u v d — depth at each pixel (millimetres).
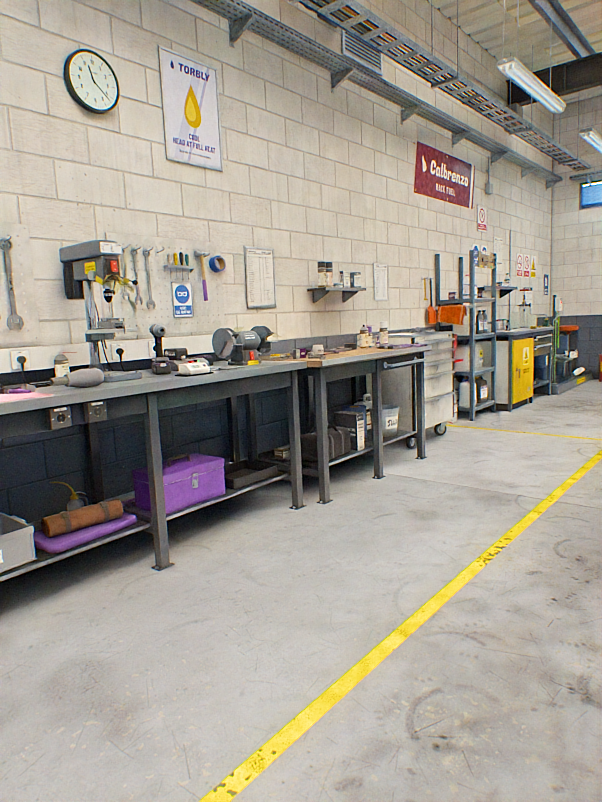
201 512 3483
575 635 2011
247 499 3696
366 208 4977
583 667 1832
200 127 3517
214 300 3664
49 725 1673
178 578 2598
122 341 3116
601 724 1580
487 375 6514
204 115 3536
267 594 2410
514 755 1484
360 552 2794
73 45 2877
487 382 6525
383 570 2587
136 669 1926
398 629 2098
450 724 1605
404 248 5519
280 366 3203
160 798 1398
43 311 2834
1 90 2626
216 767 1488
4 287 2665
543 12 5600
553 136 8791
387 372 4851
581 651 1917
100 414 2373
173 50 3340
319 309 4545
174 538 3082
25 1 2686
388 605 2275
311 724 1629
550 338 7345
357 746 1539
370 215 5032
